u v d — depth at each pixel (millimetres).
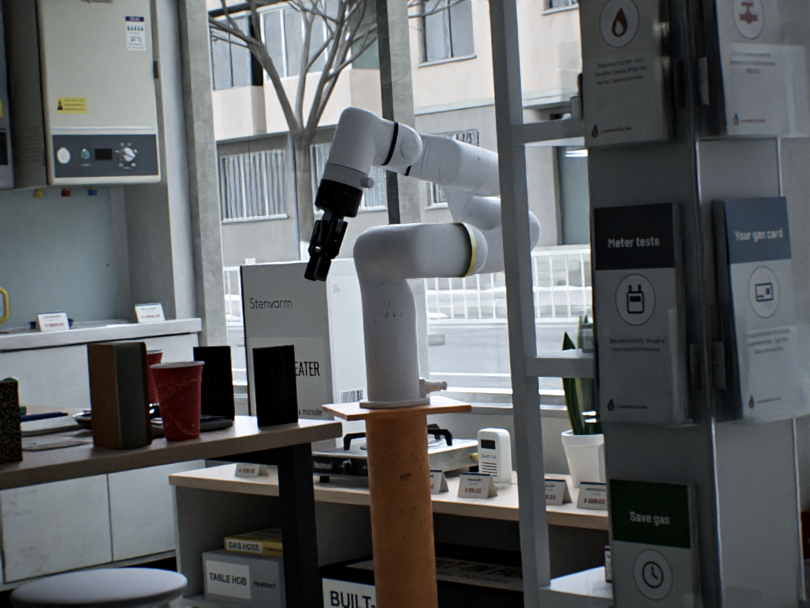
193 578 4940
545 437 4563
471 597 4060
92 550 5254
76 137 5405
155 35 5714
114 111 5501
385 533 3105
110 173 5484
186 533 4927
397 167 3067
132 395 2530
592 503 3853
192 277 5769
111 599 3021
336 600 4414
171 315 5742
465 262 3110
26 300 5620
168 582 3125
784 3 2379
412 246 3033
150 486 5397
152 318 5459
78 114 5413
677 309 1709
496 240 3263
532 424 2747
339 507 4566
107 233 5827
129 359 2524
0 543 5071
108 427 2544
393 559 3101
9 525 5072
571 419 4200
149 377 2980
